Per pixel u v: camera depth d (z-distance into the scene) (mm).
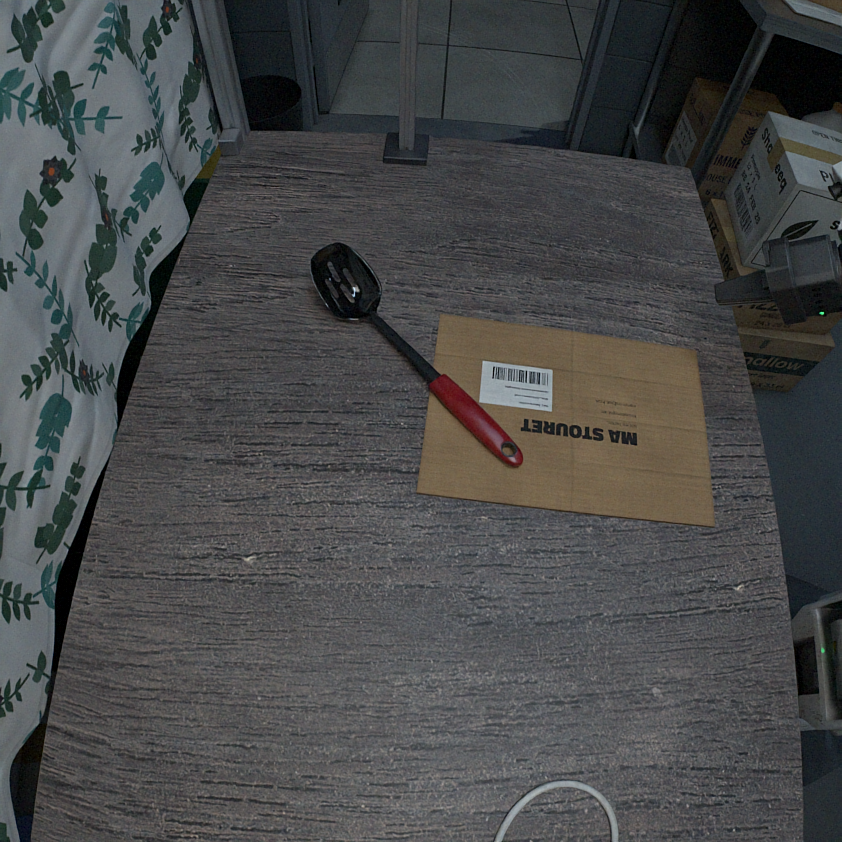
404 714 459
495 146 785
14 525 425
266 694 462
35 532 455
